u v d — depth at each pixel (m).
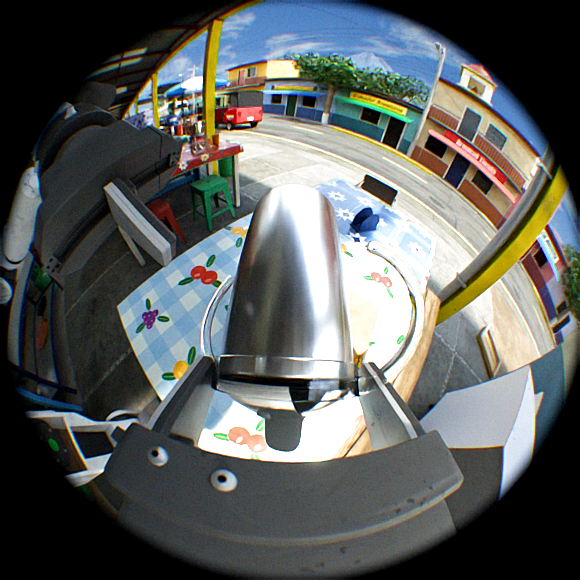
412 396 1.012
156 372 0.329
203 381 0.075
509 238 0.460
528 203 0.237
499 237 0.505
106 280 1.164
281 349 0.067
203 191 1.293
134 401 0.742
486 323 1.492
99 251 1.327
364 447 0.504
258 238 0.103
